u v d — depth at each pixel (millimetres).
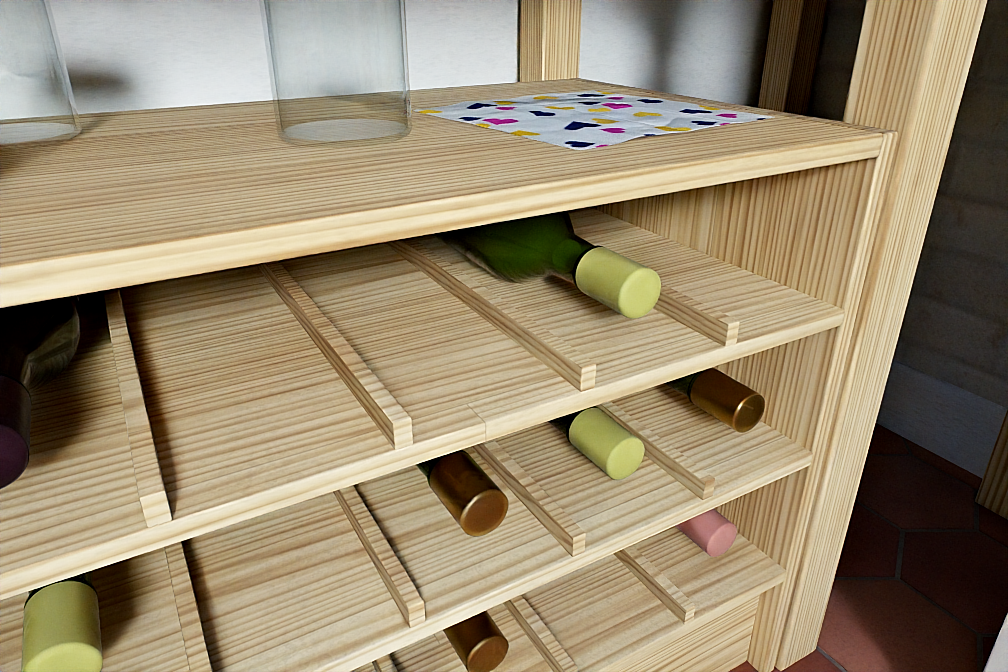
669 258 590
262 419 371
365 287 535
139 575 435
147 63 652
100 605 414
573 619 554
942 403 944
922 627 707
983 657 676
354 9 724
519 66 839
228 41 678
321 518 481
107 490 319
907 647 685
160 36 649
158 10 641
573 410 397
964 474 928
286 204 301
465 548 455
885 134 445
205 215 287
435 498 500
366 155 389
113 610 410
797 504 573
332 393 395
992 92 822
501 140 426
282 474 329
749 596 584
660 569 601
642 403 613
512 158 381
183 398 391
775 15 970
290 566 441
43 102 624
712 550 575
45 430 363
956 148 870
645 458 541
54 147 411
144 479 300
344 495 478
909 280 513
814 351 526
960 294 904
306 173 352
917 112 443
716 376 539
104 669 375
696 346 445
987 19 811
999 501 850
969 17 434
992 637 696
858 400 542
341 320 482
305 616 406
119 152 398
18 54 603
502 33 813
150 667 376
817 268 508
